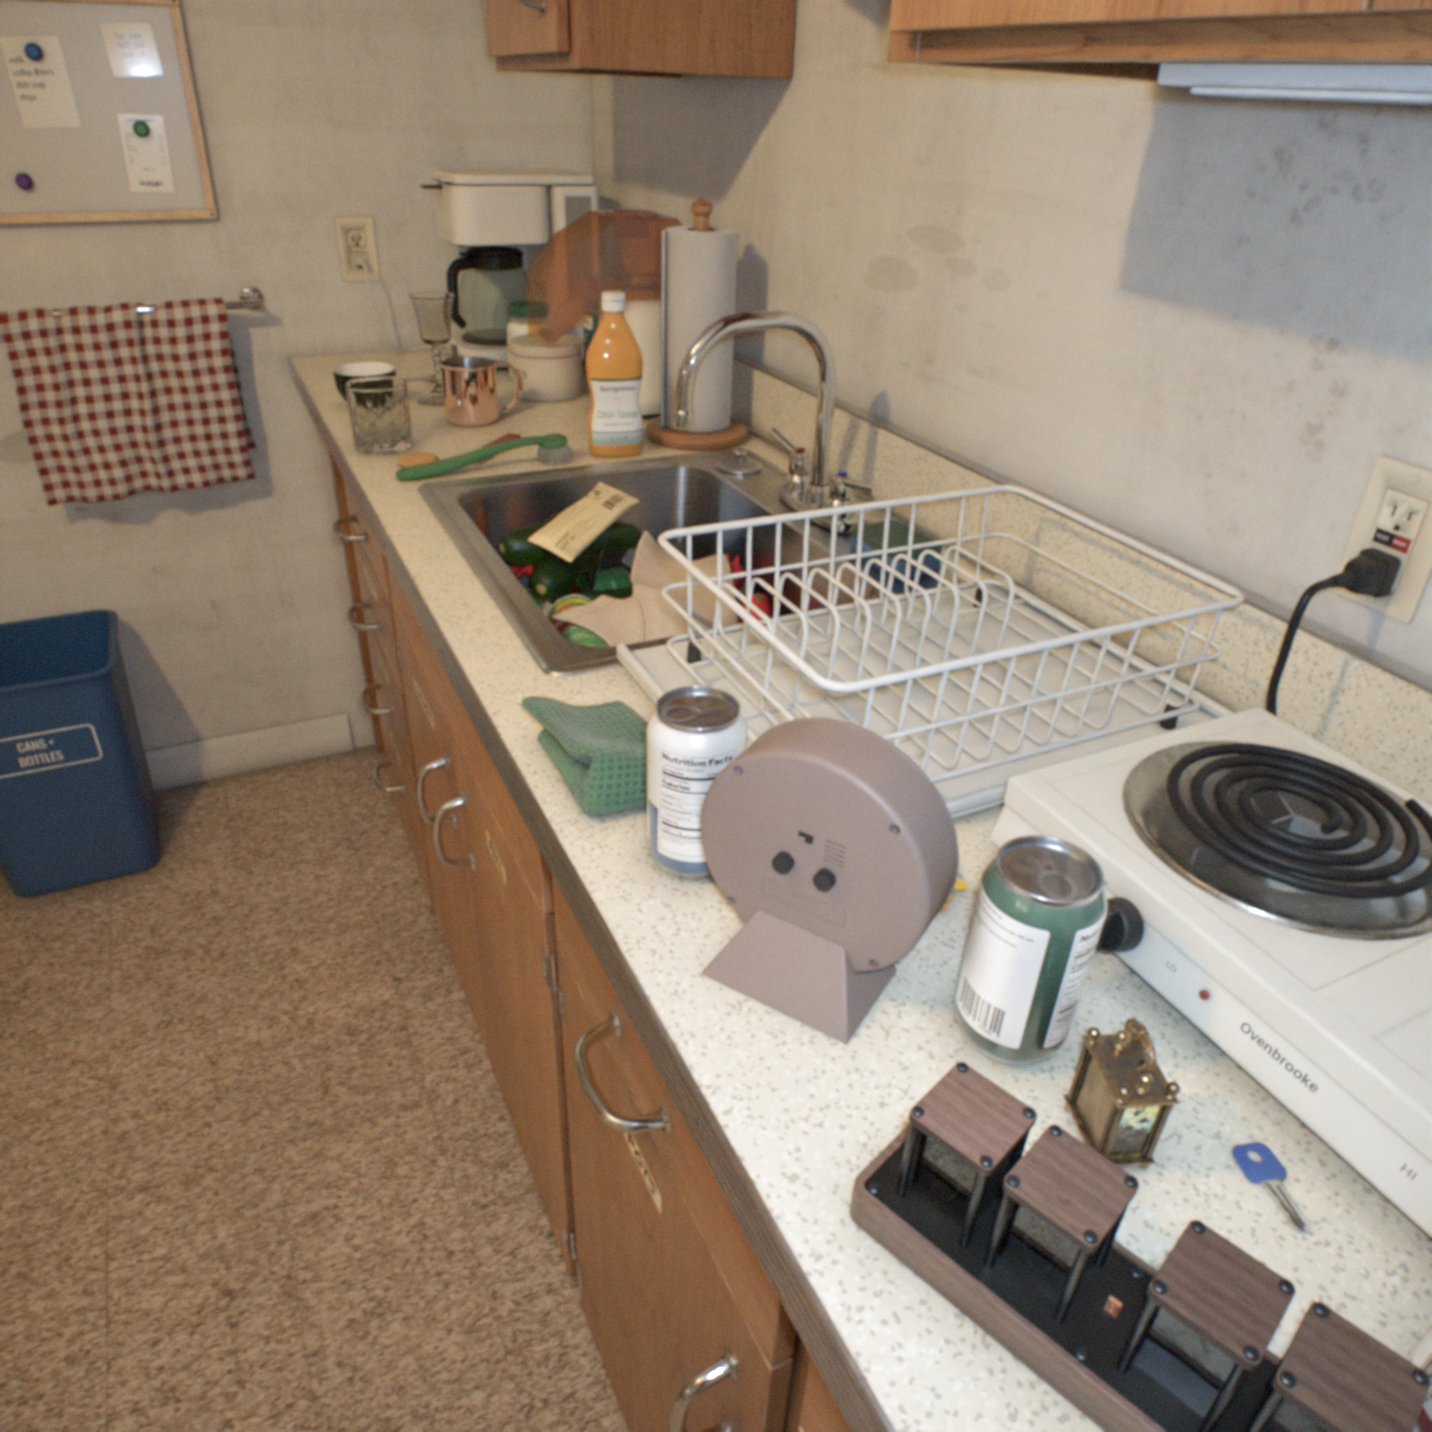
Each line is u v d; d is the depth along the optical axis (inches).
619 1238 37.80
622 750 30.09
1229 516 36.21
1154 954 24.01
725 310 58.77
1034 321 42.72
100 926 75.84
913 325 49.90
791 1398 26.16
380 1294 53.42
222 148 70.95
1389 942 22.64
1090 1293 17.46
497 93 76.76
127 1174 58.66
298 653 90.78
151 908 77.72
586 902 27.24
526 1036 47.44
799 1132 21.15
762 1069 22.51
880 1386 16.94
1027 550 44.65
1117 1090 19.43
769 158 58.44
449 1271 54.65
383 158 75.56
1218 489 36.39
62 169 67.23
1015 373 44.34
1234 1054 22.18
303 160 73.41
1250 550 35.72
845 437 55.66
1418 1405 13.85
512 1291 53.86
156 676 86.27
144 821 79.52
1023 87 40.61
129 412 73.48
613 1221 38.15
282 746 93.77
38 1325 51.16
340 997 70.91
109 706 73.56
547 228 73.94
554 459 58.30
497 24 57.27
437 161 77.21
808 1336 18.76
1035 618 39.92
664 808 26.65
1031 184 41.31
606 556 59.22
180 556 82.60
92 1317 51.66
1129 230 37.53
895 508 52.83
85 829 77.23
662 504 59.40
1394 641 31.74
